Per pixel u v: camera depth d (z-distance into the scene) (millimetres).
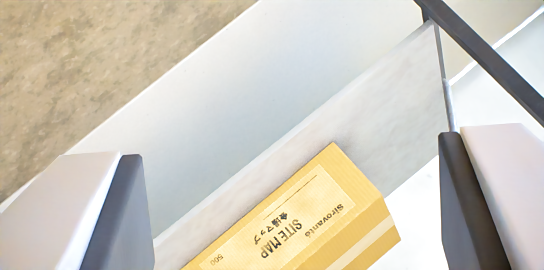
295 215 1888
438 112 2112
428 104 2060
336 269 1971
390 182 2198
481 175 95
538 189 89
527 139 103
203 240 1880
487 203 93
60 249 85
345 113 1881
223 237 1903
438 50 1969
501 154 99
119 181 103
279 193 1909
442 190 107
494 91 2566
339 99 1835
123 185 102
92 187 99
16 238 88
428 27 1855
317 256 1879
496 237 86
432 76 1990
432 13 1817
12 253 85
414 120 2069
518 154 98
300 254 1863
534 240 79
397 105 1982
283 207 1898
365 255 2013
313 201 1890
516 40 2608
